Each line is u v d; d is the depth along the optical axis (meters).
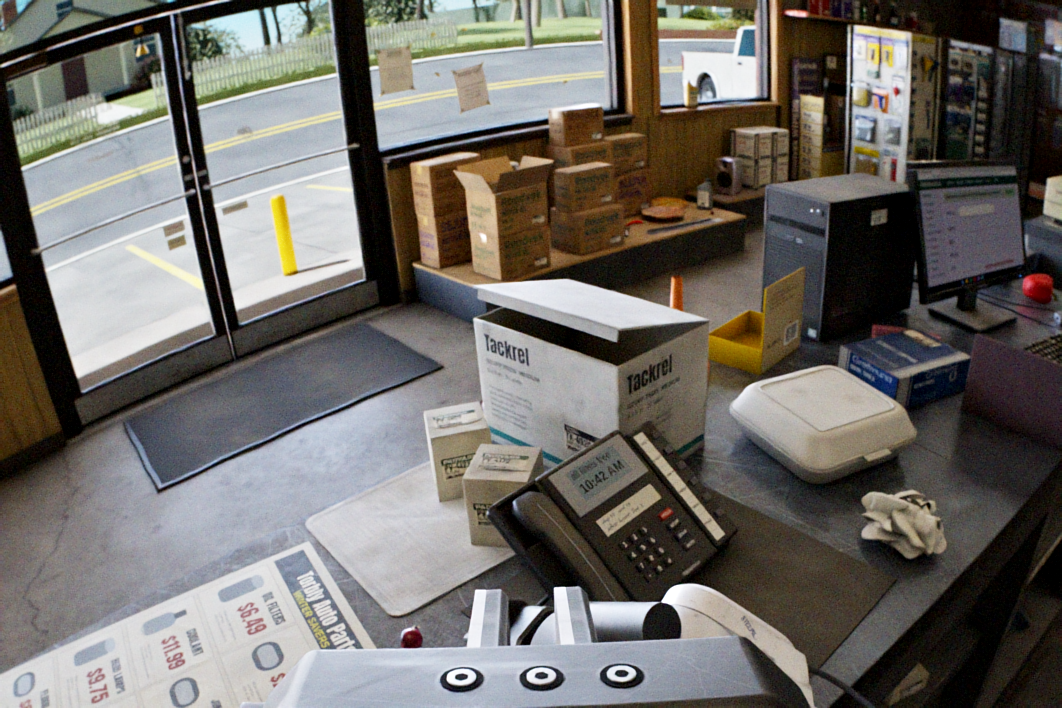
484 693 0.144
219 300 3.887
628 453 0.980
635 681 0.147
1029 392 1.178
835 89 6.181
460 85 4.174
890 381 1.264
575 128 4.447
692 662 0.153
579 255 4.368
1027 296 1.763
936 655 1.497
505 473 0.989
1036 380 1.158
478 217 3.973
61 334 3.351
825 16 5.275
